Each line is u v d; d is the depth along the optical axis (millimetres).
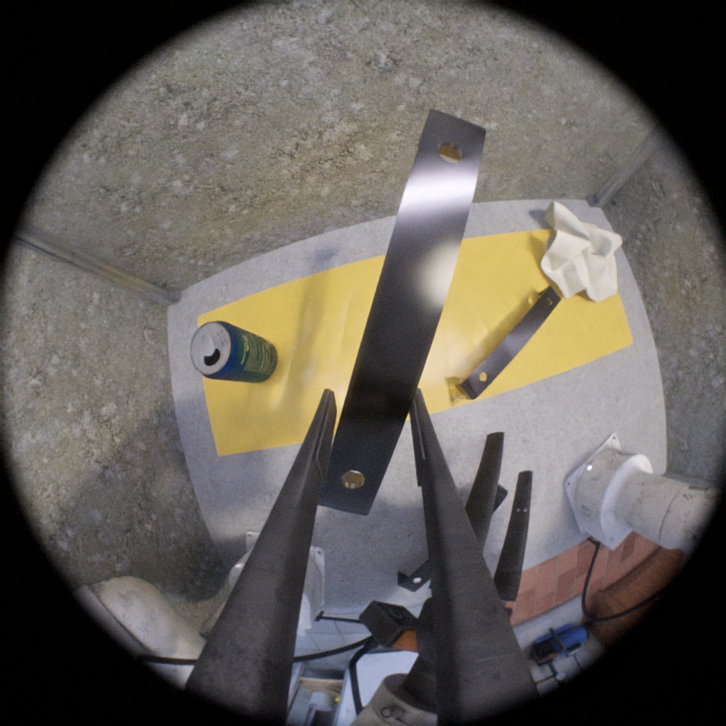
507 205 355
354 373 99
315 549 317
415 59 120
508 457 314
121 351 271
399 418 103
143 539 207
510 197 347
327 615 996
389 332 96
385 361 98
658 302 271
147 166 147
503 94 152
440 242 88
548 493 299
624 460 226
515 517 182
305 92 143
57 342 159
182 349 377
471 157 80
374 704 64
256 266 380
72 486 138
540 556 285
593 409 306
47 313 144
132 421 267
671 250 206
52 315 152
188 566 256
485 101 166
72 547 101
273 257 378
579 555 898
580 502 269
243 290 377
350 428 104
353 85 145
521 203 353
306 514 63
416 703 58
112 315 259
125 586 96
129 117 88
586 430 304
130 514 207
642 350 303
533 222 347
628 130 144
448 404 330
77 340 192
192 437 358
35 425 112
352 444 106
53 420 139
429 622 96
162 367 358
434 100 169
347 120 185
